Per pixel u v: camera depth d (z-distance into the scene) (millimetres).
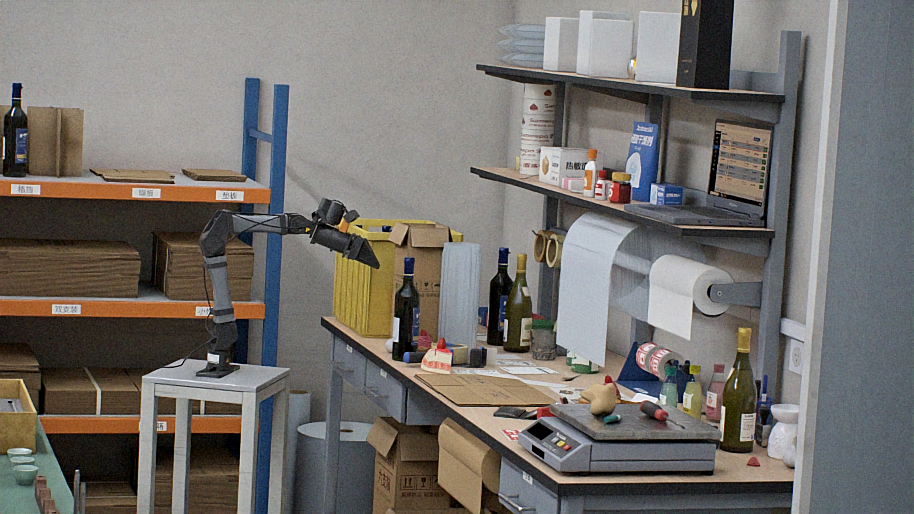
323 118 7342
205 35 7189
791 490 4685
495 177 6620
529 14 7338
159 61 7156
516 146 7448
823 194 3889
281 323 7393
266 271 6807
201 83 7206
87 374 7021
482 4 7452
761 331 5278
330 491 6831
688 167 5922
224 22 7201
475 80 7480
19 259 6655
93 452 7262
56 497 4348
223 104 7236
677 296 5369
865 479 1498
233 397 5798
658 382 5876
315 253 7395
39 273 6677
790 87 5192
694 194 5753
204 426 6800
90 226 7161
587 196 5899
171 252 6778
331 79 7332
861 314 1579
